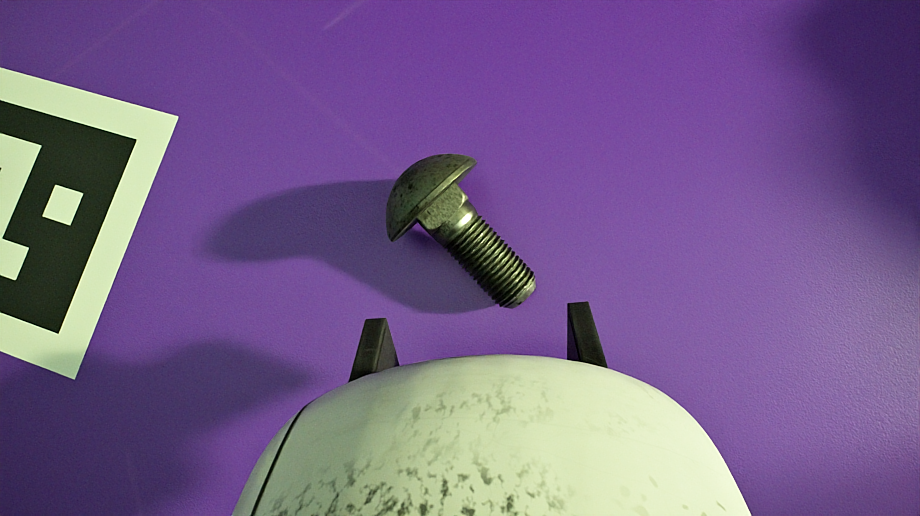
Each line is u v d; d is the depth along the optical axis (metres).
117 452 0.149
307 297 0.150
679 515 0.053
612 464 0.055
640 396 0.067
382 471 0.056
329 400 0.071
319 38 0.163
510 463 0.054
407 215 0.121
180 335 0.152
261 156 0.159
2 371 0.157
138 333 0.154
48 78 0.171
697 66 0.148
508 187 0.149
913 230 0.135
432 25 0.159
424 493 0.052
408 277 0.148
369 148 0.155
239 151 0.160
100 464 0.149
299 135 0.158
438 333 0.144
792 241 0.138
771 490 0.129
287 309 0.150
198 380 0.150
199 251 0.156
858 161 0.139
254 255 0.154
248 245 0.154
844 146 0.140
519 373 0.066
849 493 0.127
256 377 0.148
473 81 0.155
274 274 0.152
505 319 0.143
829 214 0.138
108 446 0.149
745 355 0.135
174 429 0.148
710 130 0.145
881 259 0.135
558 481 0.053
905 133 0.139
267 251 0.154
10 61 0.174
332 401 0.070
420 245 0.149
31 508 0.149
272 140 0.159
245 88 0.163
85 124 0.167
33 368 0.156
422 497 0.052
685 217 0.142
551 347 0.140
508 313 0.143
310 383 0.146
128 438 0.149
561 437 0.057
